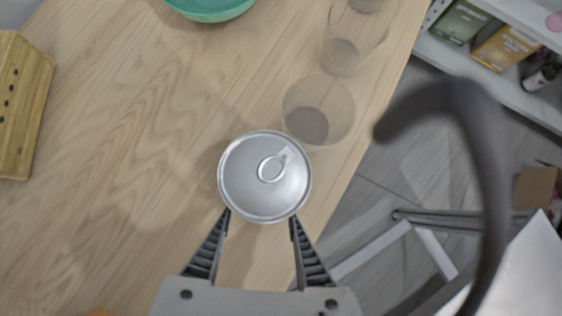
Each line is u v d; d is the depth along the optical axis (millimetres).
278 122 360
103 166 319
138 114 355
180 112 360
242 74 389
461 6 956
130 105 360
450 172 987
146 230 288
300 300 119
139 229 288
